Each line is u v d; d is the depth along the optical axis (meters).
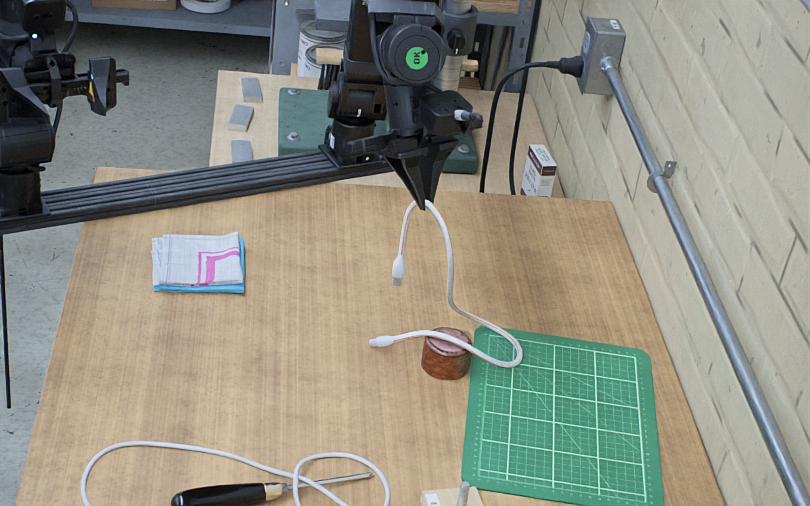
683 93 1.724
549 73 2.498
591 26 2.014
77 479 1.400
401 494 1.436
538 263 1.845
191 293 1.695
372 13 1.480
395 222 1.891
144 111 3.973
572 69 2.043
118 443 1.452
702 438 1.578
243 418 1.509
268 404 1.534
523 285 1.795
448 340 1.599
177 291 1.693
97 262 1.728
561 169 2.357
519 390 1.603
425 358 1.609
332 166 1.962
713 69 1.619
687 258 1.588
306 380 1.577
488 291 1.774
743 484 1.445
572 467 1.500
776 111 1.418
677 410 1.610
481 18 2.611
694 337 1.627
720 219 1.564
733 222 1.522
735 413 1.481
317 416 1.526
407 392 1.580
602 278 1.832
